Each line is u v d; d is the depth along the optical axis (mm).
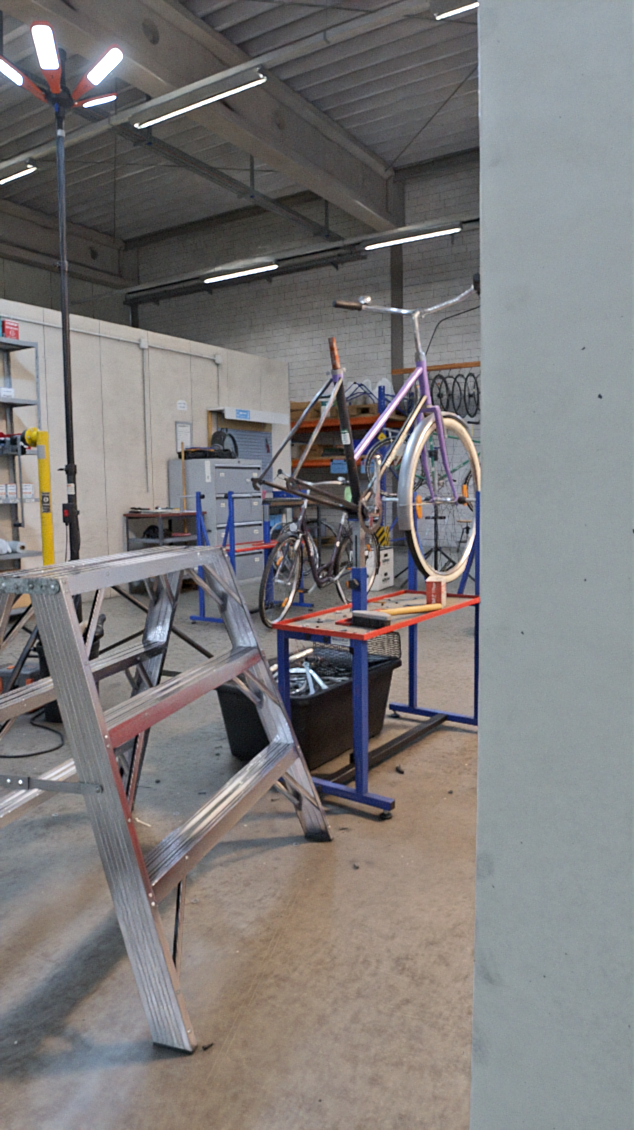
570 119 225
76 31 6279
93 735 1376
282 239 13072
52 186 11893
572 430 235
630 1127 246
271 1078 1268
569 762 246
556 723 247
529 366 240
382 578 7323
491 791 262
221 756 2854
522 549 248
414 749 2897
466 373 11543
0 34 6391
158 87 7271
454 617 5744
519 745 255
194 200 12692
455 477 11816
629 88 215
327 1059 1311
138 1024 1404
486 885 267
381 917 1761
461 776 2618
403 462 2795
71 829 2243
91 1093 1233
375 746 2939
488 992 271
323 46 8091
